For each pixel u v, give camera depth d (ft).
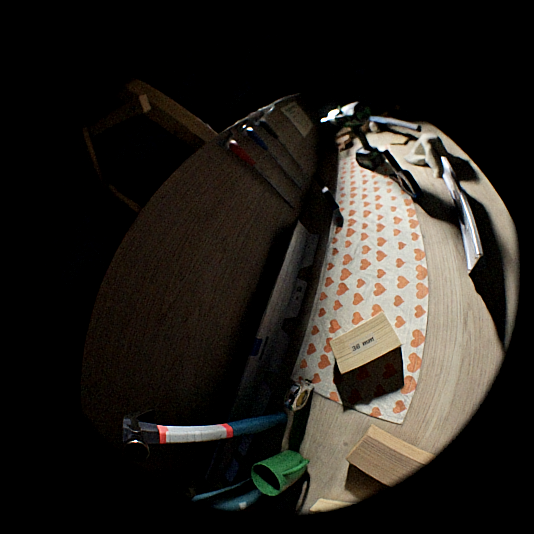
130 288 0.708
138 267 0.751
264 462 0.497
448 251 0.622
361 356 0.702
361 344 0.737
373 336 0.711
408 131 1.180
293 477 0.409
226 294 1.216
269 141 1.567
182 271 0.970
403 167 1.104
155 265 0.834
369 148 1.253
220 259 1.185
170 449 0.616
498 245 0.318
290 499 0.347
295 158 1.793
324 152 2.575
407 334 0.656
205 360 1.044
